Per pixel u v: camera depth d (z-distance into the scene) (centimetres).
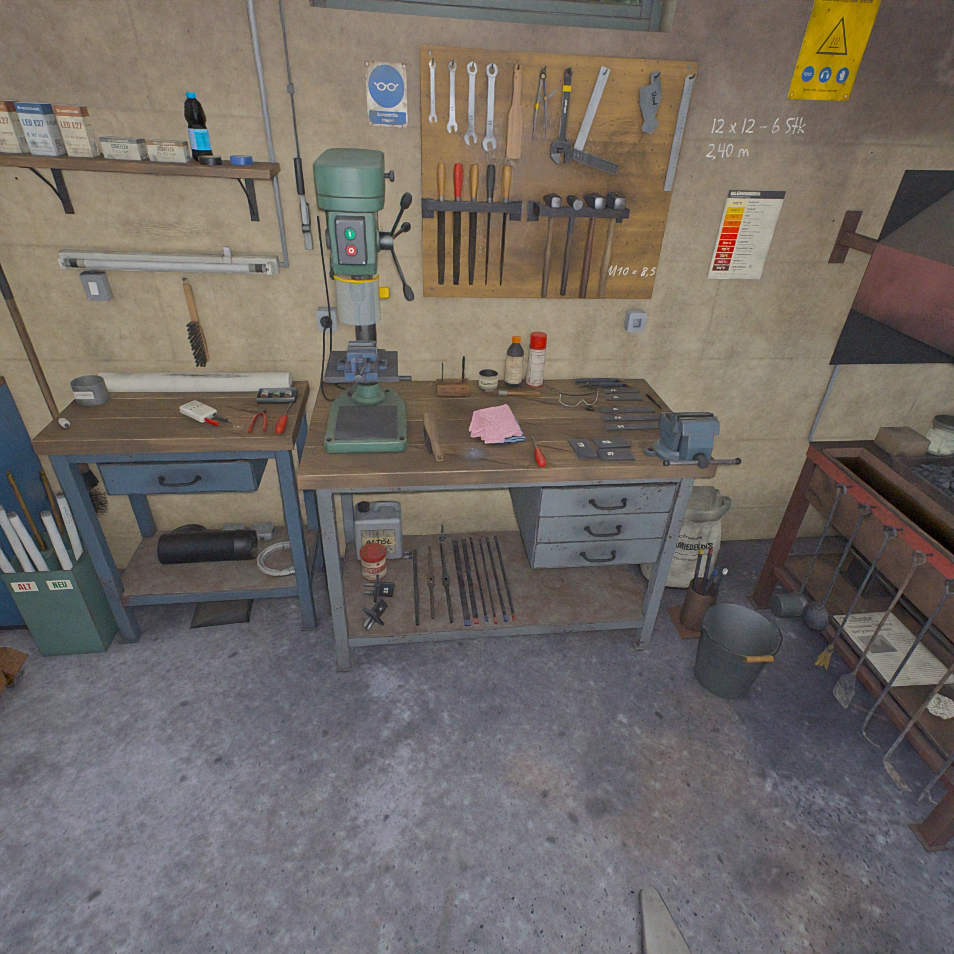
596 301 224.5
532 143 191.9
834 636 217.5
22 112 162.5
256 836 173.1
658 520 203.0
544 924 158.3
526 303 221.4
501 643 236.8
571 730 205.9
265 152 185.7
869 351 210.7
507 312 222.3
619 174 200.2
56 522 239.4
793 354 247.6
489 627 221.9
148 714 204.2
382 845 172.4
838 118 201.7
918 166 213.6
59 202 186.3
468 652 232.2
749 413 260.6
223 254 199.0
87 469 228.5
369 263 160.7
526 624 223.7
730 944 157.0
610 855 173.1
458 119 185.8
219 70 173.8
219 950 151.0
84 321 205.6
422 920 157.8
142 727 200.1
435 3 180.4
